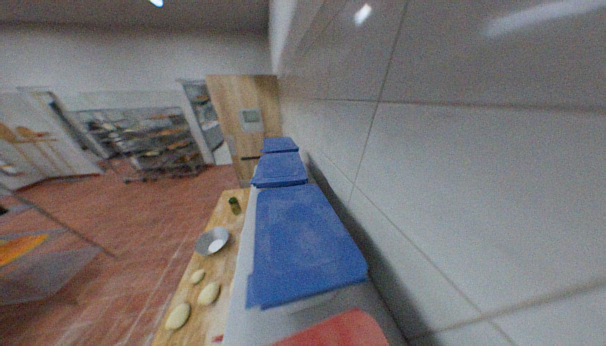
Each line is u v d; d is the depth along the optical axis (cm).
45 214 121.1
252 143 222.6
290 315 19.9
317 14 34.6
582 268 6.8
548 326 7.9
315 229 17.4
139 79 275.8
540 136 7.5
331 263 13.9
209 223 110.3
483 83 9.3
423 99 13.1
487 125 9.4
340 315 10.5
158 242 191.1
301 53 53.2
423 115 13.3
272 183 27.7
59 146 312.1
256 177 29.3
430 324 14.9
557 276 7.4
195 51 268.8
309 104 50.4
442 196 12.5
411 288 16.7
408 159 15.3
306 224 18.1
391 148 17.4
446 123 11.6
